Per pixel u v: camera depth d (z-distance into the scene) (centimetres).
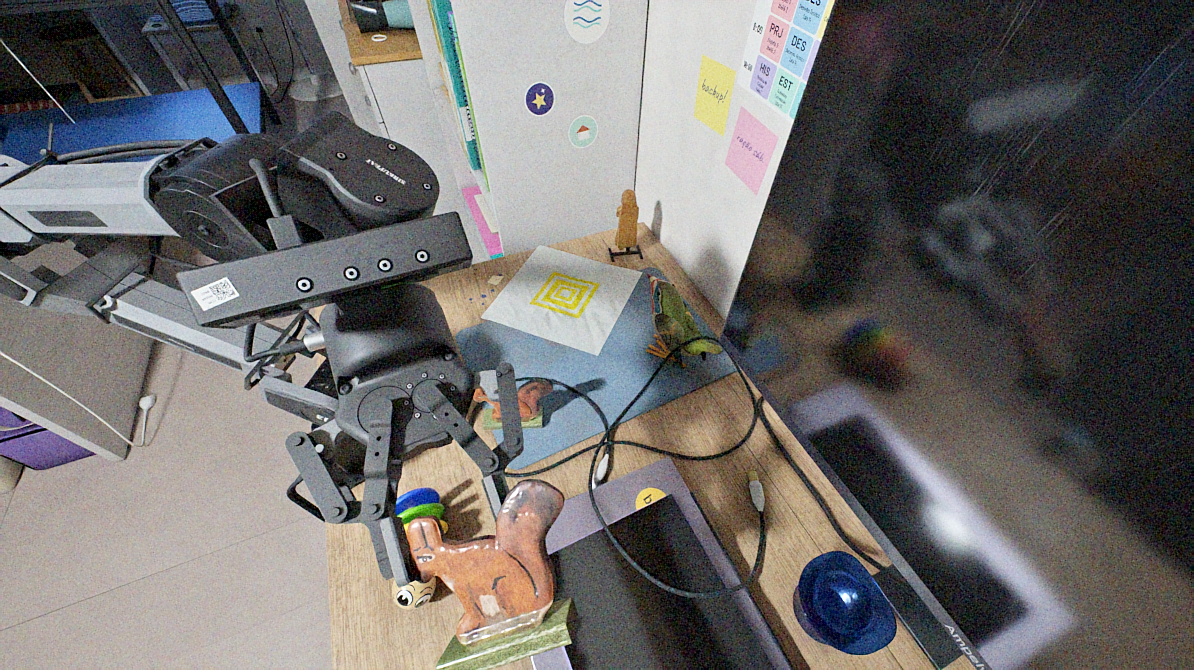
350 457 50.7
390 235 21.9
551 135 71.7
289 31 284.5
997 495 21.3
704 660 39.8
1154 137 13.4
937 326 21.5
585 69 66.5
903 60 19.2
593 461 53.0
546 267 77.2
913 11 18.3
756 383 37.5
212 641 102.8
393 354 26.0
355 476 52.1
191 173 24.7
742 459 55.6
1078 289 16.2
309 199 24.4
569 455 55.2
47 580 109.5
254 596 108.8
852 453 29.5
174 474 127.4
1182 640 16.5
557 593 42.8
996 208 17.7
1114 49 13.6
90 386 125.8
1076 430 17.6
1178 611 16.4
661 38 63.8
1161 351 14.7
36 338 114.9
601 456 55.3
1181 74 12.6
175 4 241.0
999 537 21.9
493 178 72.9
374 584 45.5
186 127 209.0
